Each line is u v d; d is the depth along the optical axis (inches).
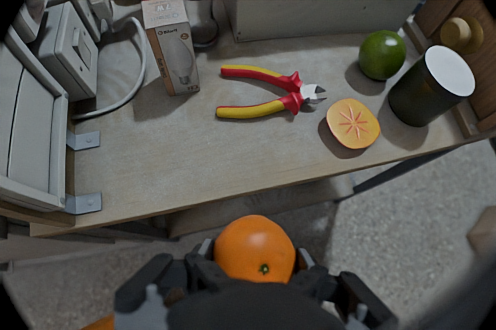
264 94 13.94
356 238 41.50
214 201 11.98
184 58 11.04
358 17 15.10
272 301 2.87
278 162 12.62
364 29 16.28
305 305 2.96
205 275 4.95
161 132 12.56
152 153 12.13
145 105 12.99
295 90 13.55
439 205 45.08
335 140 13.38
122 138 12.24
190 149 12.40
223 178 12.05
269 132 13.15
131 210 11.11
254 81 14.18
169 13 9.32
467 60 14.01
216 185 11.90
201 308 2.99
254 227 7.40
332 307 37.39
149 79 13.57
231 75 13.86
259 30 14.52
